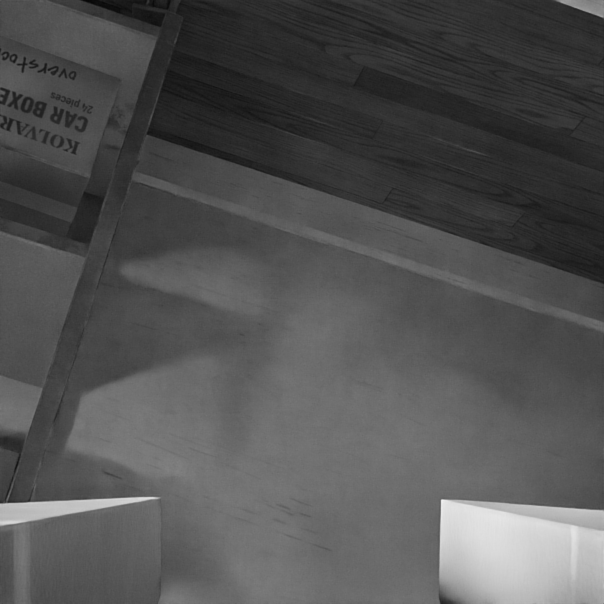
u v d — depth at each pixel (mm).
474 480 2204
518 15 1850
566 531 95
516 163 2152
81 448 2057
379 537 2121
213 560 2038
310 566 2073
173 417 2116
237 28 2001
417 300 2316
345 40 1974
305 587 2057
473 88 2009
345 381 2218
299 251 2297
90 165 1832
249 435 2136
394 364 2254
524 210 2263
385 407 2217
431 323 2305
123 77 1900
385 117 2117
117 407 2099
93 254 1652
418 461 2192
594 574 89
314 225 2311
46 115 1842
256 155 2286
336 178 2297
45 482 2021
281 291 2256
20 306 1805
